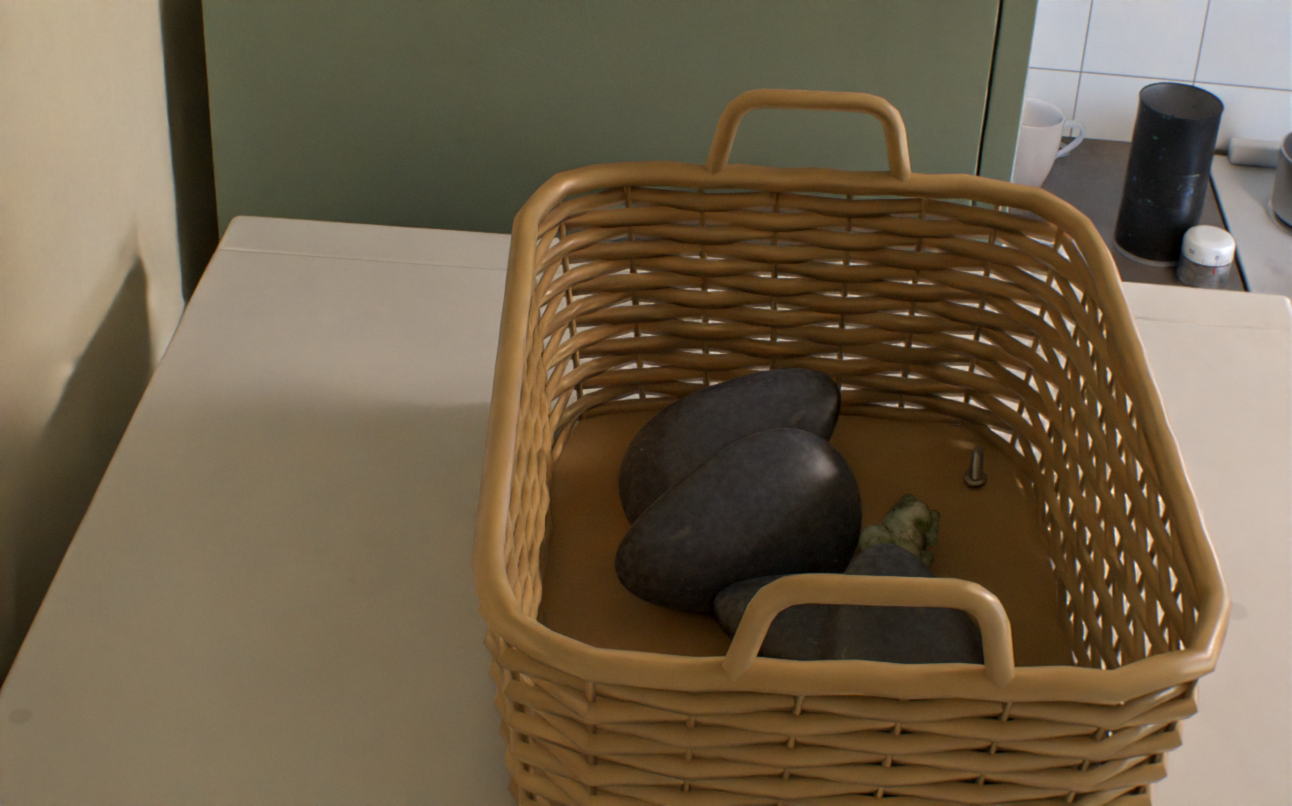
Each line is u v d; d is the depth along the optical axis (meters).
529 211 0.825
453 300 0.993
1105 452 0.778
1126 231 2.471
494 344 0.962
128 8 1.012
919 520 0.817
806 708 0.614
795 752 0.623
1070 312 0.847
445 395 0.926
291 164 1.109
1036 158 2.567
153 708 0.749
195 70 1.148
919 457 0.891
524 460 0.744
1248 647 0.801
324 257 1.023
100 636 0.780
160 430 0.894
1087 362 0.811
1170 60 2.671
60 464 0.966
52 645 0.774
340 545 0.833
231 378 0.930
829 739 0.621
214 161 1.112
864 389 0.910
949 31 1.035
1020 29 1.033
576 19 1.049
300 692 0.760
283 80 1.081
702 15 1.042
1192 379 0.961
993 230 0.871
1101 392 0.784
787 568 0.787
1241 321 1.007
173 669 0.767
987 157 1.074
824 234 0.874
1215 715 0.767
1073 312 0.835
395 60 1.070
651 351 0.901
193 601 0.800
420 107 1.084
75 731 0.736
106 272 1.015
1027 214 2.561
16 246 0.881
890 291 0.886
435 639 0.788
